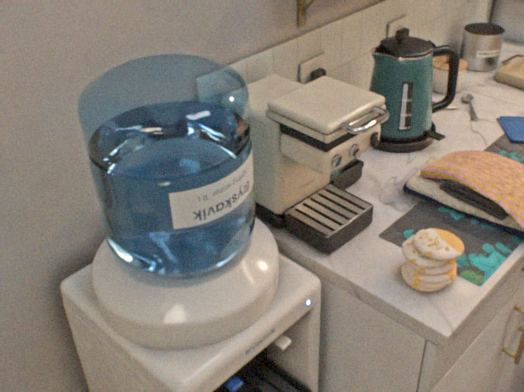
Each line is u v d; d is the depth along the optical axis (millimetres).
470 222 1122
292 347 1089
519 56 1708
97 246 1060
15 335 1001
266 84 1113
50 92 881
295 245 1086
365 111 959
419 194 1181
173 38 1009
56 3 837
